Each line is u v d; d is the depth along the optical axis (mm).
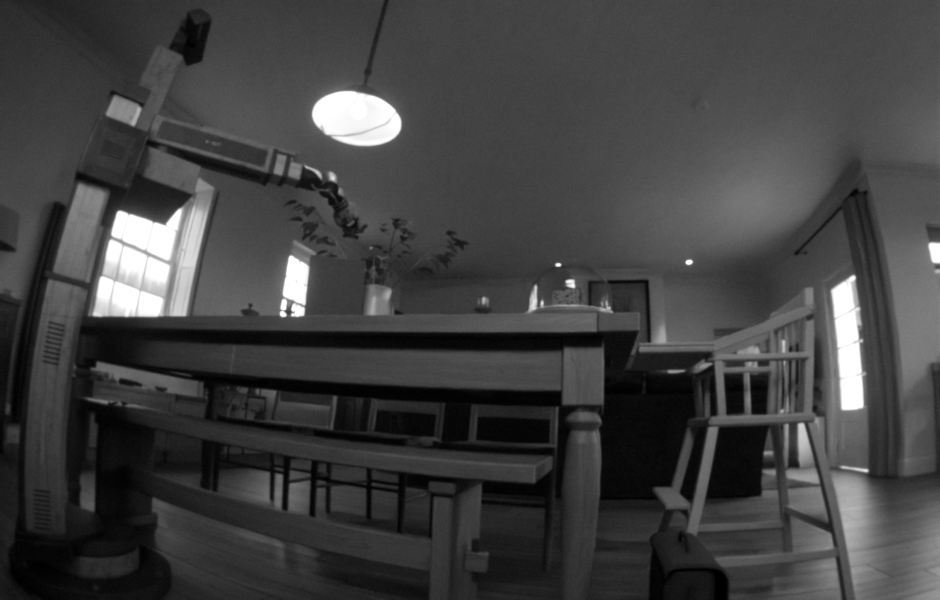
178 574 1008
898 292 3118
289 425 1873
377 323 1026
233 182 4141
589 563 852
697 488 1122
